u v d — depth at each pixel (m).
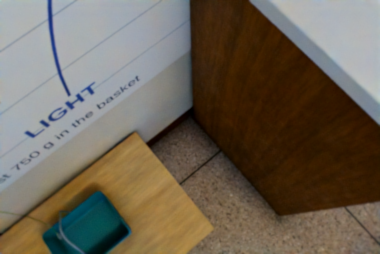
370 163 0.434
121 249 0.827
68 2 0.394
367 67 0.342
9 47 0.387
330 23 0.358
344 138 0.447
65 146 0.721
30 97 0.485
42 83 0.478
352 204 0.560
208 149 1.139
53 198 0.868
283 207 0.951
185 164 1.126
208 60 0.678
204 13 0.551
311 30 0.356
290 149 0.628
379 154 0.405
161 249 0.824
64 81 0.510
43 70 0.458
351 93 0.357
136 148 0.901
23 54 0.410
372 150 0.411
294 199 0.814
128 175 0.880
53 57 0.451
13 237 0.843
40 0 0.365
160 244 0.828
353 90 0.351
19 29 0.377
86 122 0.663
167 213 0.849
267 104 0.581
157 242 0.829
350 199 0.554
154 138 1.100
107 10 0.451
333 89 0.397
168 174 0.878
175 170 1.121
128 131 0.904
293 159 0.649
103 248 0.825
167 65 0.708
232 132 0.879
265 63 0.492
